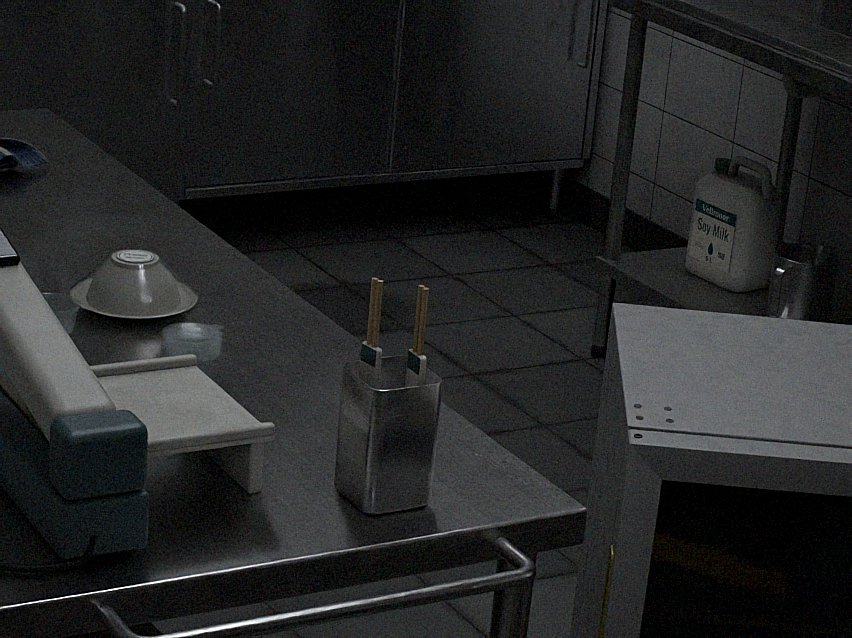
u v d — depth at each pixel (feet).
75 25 16.133
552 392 15.366
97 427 5.954
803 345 8.550
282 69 17.250
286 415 7.222
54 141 10.093
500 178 20.419
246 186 17.392
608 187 18.961
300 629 11.728
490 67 18.191
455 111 18.169
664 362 8.235
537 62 18.416
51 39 16.073
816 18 14.484
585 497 13.706
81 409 6.066
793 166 16.430
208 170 17.235
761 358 8.368
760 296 15.346
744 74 17.114
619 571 7.635
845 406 7.959
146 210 9.208
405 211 19.162
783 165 16.373
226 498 6.566
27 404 6.234
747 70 17.075
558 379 15.616
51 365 6.221
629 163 15.577
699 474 7.490
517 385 15.436
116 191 9.429
